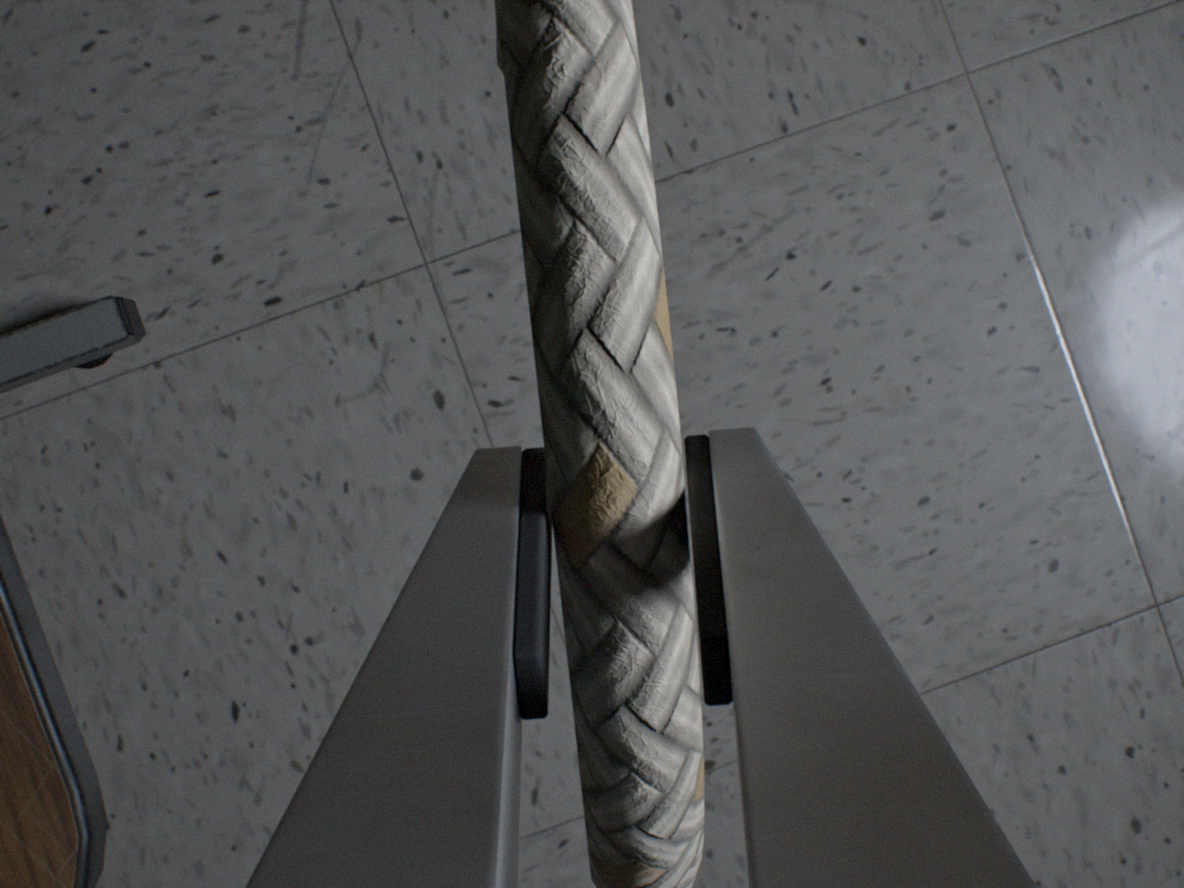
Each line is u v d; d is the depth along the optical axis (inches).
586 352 7.50
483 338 53.53
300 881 5.99
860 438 53.72
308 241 53.43
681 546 7.83
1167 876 53.98
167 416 53.42
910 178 53.67
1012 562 53.82
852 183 53.65
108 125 53.31
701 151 53.58
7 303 53.32
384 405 53.51
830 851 5.92
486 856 6.03
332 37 53.39
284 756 53.56
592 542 7.71
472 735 6.54
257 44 53.36
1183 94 53.77
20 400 53.35
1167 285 53.81
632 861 8.72
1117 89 53.74
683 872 8.99
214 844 53.55
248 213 53.40
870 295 53.69
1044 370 53.78
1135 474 53.85
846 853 5.90
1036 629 53.85
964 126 53.68
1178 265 53.81
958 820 5.98
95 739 53.47
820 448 53.71
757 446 7.97
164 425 53.42
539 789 53.68
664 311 7.62
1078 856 53.93
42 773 24.39
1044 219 53.74
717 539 7.50
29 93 53.27
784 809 6.10
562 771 53.68
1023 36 53.68
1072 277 53.77
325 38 53.38
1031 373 53.78
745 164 53.60
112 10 53.28
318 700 53.56
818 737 6.38
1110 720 53.91
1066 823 53.92
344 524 53.52
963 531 53.79
